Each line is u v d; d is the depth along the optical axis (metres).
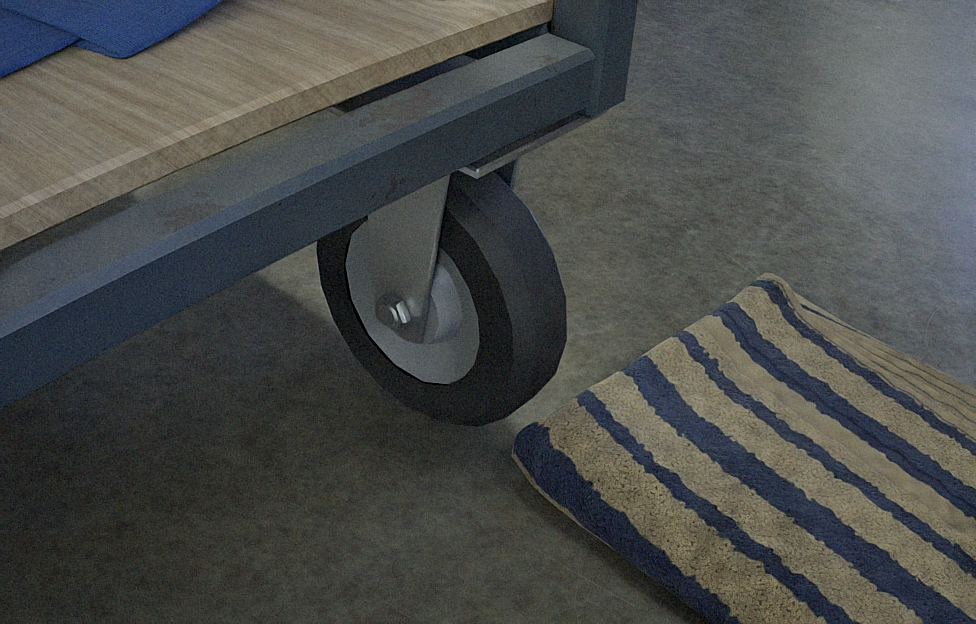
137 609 0.405
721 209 0.687
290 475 0.473
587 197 0.686
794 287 0.620
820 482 0.449
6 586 0.405
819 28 0.984
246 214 0.294
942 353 0.578
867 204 0.709
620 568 0.443
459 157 0.360
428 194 0.426
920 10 1.074
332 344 0.550
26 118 0.301
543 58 0.387
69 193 0.274
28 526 0.433
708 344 0.516
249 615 0.409
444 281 0.461
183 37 0.353
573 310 0.587
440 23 0.373
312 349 0.545
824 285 0.625
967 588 0.401
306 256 0.612
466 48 0.380
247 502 0.458
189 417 0.498
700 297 0.605
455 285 0.462
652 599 0.430
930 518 0.434
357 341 0.510
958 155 0.788
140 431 0.487
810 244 0.661
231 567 0.428
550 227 0.654
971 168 0.772
